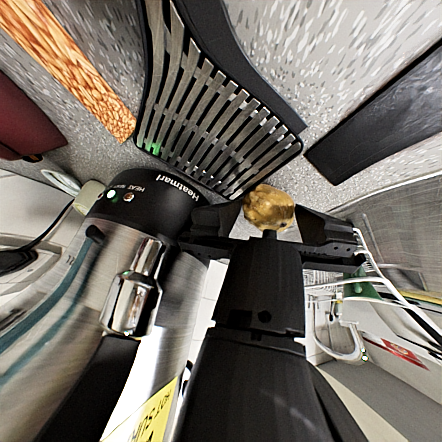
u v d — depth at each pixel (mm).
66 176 223
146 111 113
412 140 101
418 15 71
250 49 77
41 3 87
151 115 130
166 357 111
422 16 71
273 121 107
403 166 119
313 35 72
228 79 91
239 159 151
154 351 104
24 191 277
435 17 72
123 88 107
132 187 161
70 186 272
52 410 70
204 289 481
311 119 106
